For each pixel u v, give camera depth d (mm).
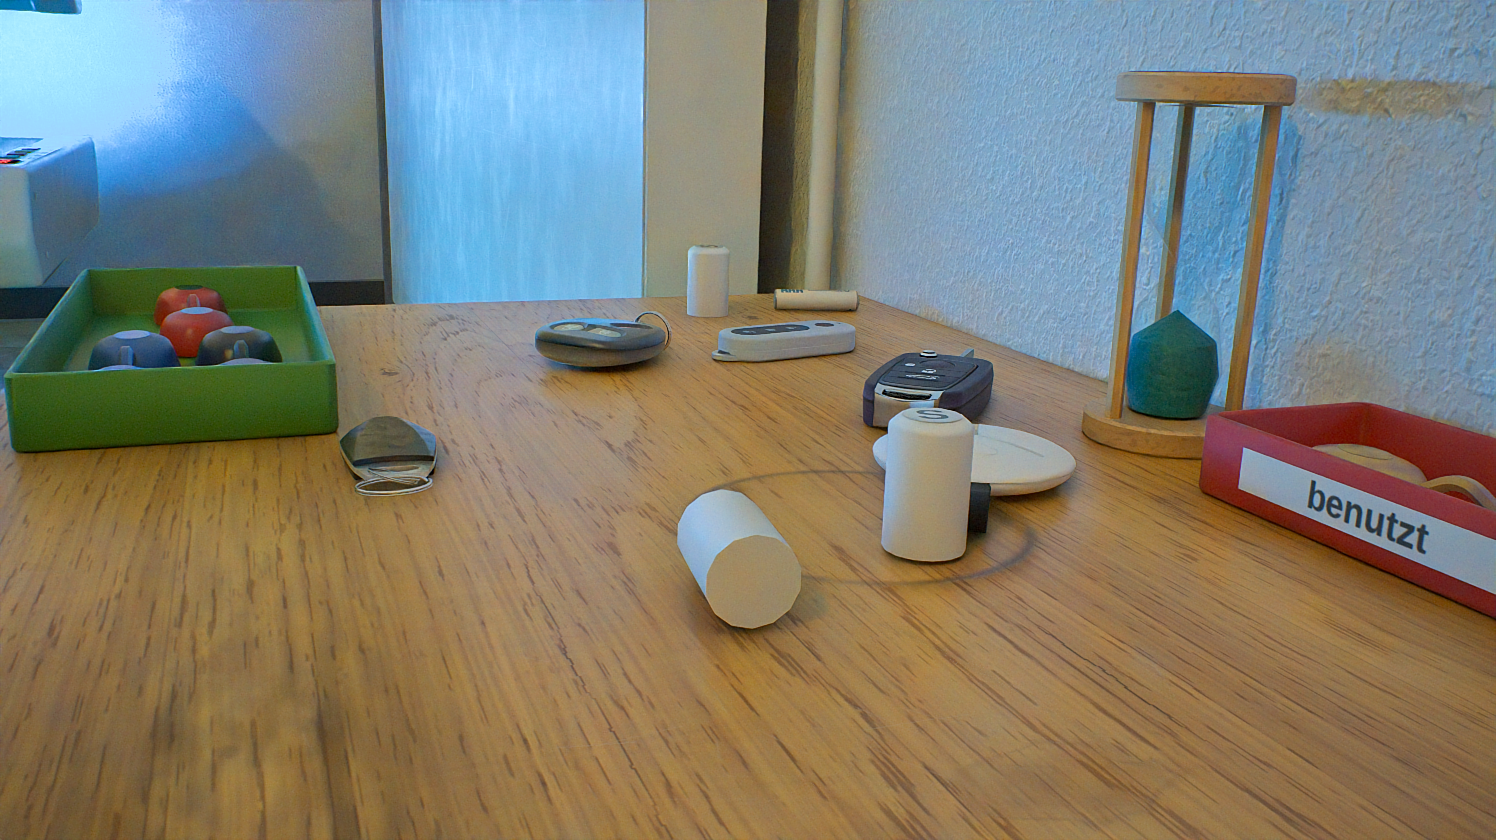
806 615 284
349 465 371
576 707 239
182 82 2933
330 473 375
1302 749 233
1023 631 279
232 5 2932
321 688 244
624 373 516
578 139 886
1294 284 433
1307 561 328
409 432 392
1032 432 445
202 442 402
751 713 239
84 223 2264
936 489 311
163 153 2954
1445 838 206
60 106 2861
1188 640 278
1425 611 298
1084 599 298
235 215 3039
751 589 271
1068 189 547
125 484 359
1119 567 319
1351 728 241
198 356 476
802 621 281
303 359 509
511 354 545
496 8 1128
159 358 460
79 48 2847
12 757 217
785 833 201
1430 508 307
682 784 214
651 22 728
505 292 1172
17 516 331
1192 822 208
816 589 299
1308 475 341
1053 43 551
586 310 656
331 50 3027
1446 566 304
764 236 870
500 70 1129
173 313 517
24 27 2802
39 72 2832
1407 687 259
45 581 290
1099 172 527
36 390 381
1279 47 433
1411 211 389
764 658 262
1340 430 395
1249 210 450
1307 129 424
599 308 663
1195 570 319
